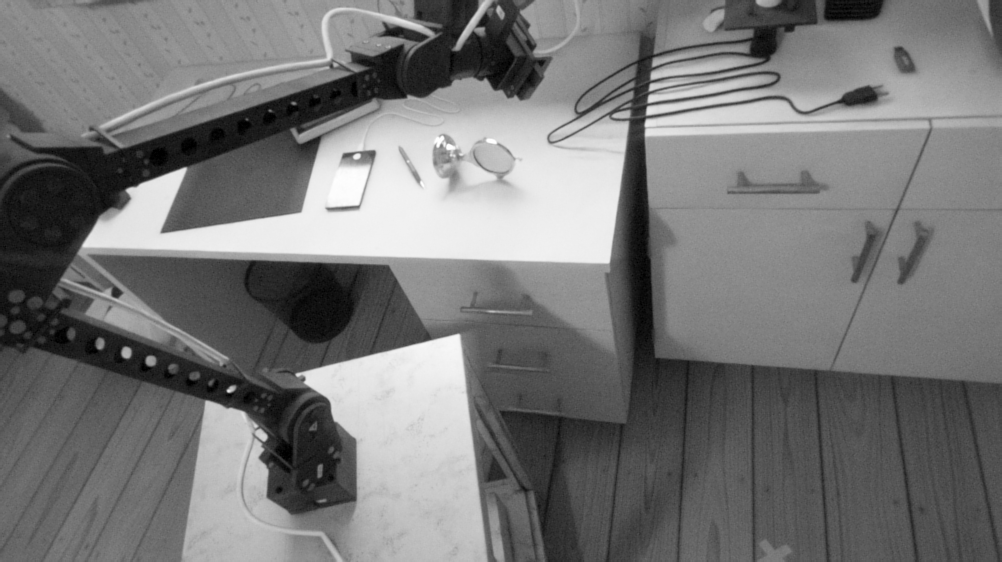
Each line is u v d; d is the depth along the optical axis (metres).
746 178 1.059
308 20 1.469
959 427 1.436
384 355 0.981
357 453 0.895
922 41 1.006
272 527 0.811
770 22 0.975
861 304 1.267
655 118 1.043
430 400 0.917
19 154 0.437
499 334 1.308
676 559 1.413
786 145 0.986
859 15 1.059
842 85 0.991
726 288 1.315
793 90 1.009
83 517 1.824
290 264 1.980
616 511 1.500
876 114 0.943
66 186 0.446
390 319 1.981
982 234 1.052
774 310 1.343
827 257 1.175
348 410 0.939
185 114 0.550
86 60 1.731
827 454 1.466
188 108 1.543
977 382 1.482
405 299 2.013
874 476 1.418
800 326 1.371
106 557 1.735
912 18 1.040
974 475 1.375
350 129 1.348
